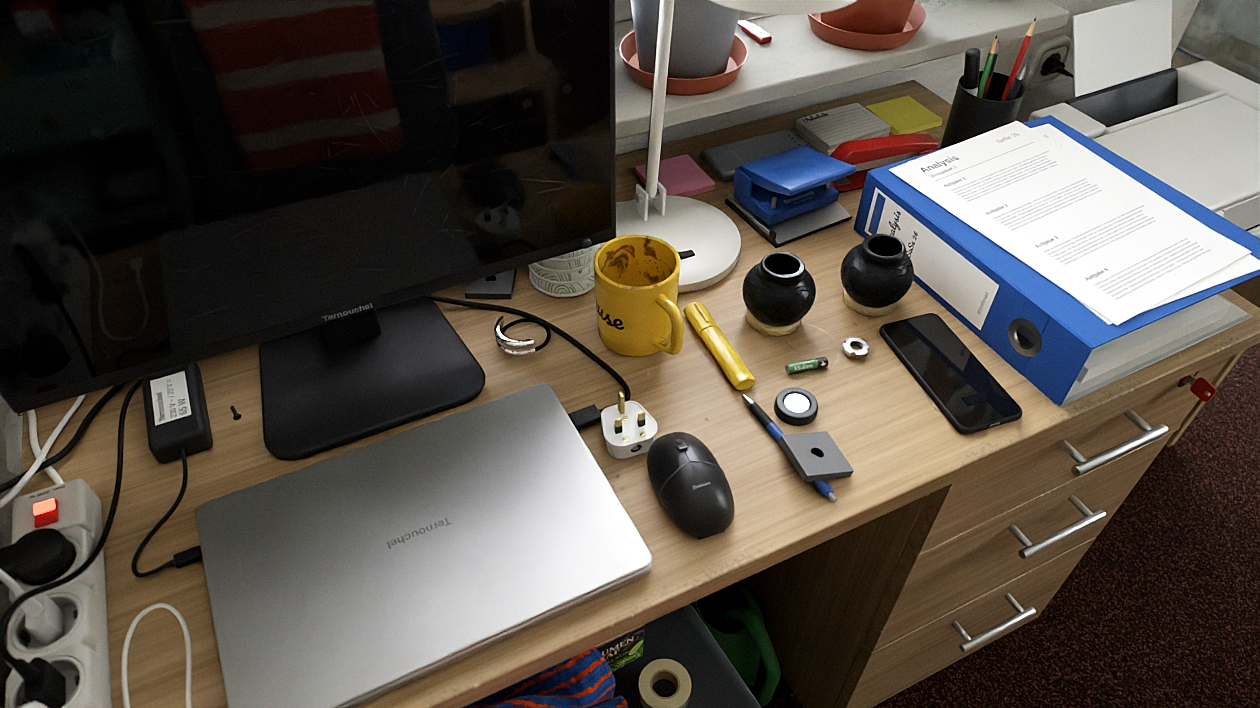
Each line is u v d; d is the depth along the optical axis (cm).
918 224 89.7
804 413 78.1
